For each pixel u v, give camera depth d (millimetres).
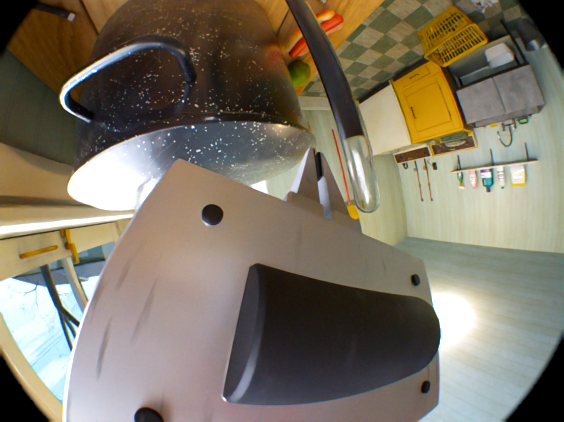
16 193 73
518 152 770
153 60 88
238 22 122
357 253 64
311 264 52
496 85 600
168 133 90
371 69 1526
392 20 764
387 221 2526
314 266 52
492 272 921
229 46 114
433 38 780
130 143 83
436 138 1491
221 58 110
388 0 574
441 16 522
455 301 949
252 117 113
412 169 2398
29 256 106
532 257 591
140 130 84
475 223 1498
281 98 150
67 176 199
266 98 134
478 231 1456
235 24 119
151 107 90
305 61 338
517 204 879
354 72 1596
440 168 1919
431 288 1275
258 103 127
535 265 494
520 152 744
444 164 1841
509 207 993
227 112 106
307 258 53
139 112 88
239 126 112
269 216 57
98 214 274
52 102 136
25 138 87
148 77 88
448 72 1022
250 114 114
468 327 641
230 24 116
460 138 1210
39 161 121
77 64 118
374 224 2429
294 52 264
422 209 2357
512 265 771
